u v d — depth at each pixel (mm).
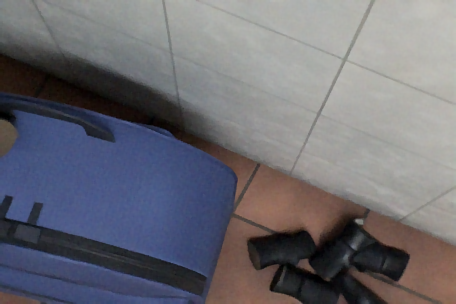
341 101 674
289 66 647
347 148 797
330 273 949
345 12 512
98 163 640
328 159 867
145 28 710
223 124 916
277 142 890
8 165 634
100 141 644
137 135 657
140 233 648
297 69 646
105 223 635
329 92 665
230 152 1028
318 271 956
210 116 906
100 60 878
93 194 634
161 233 661
